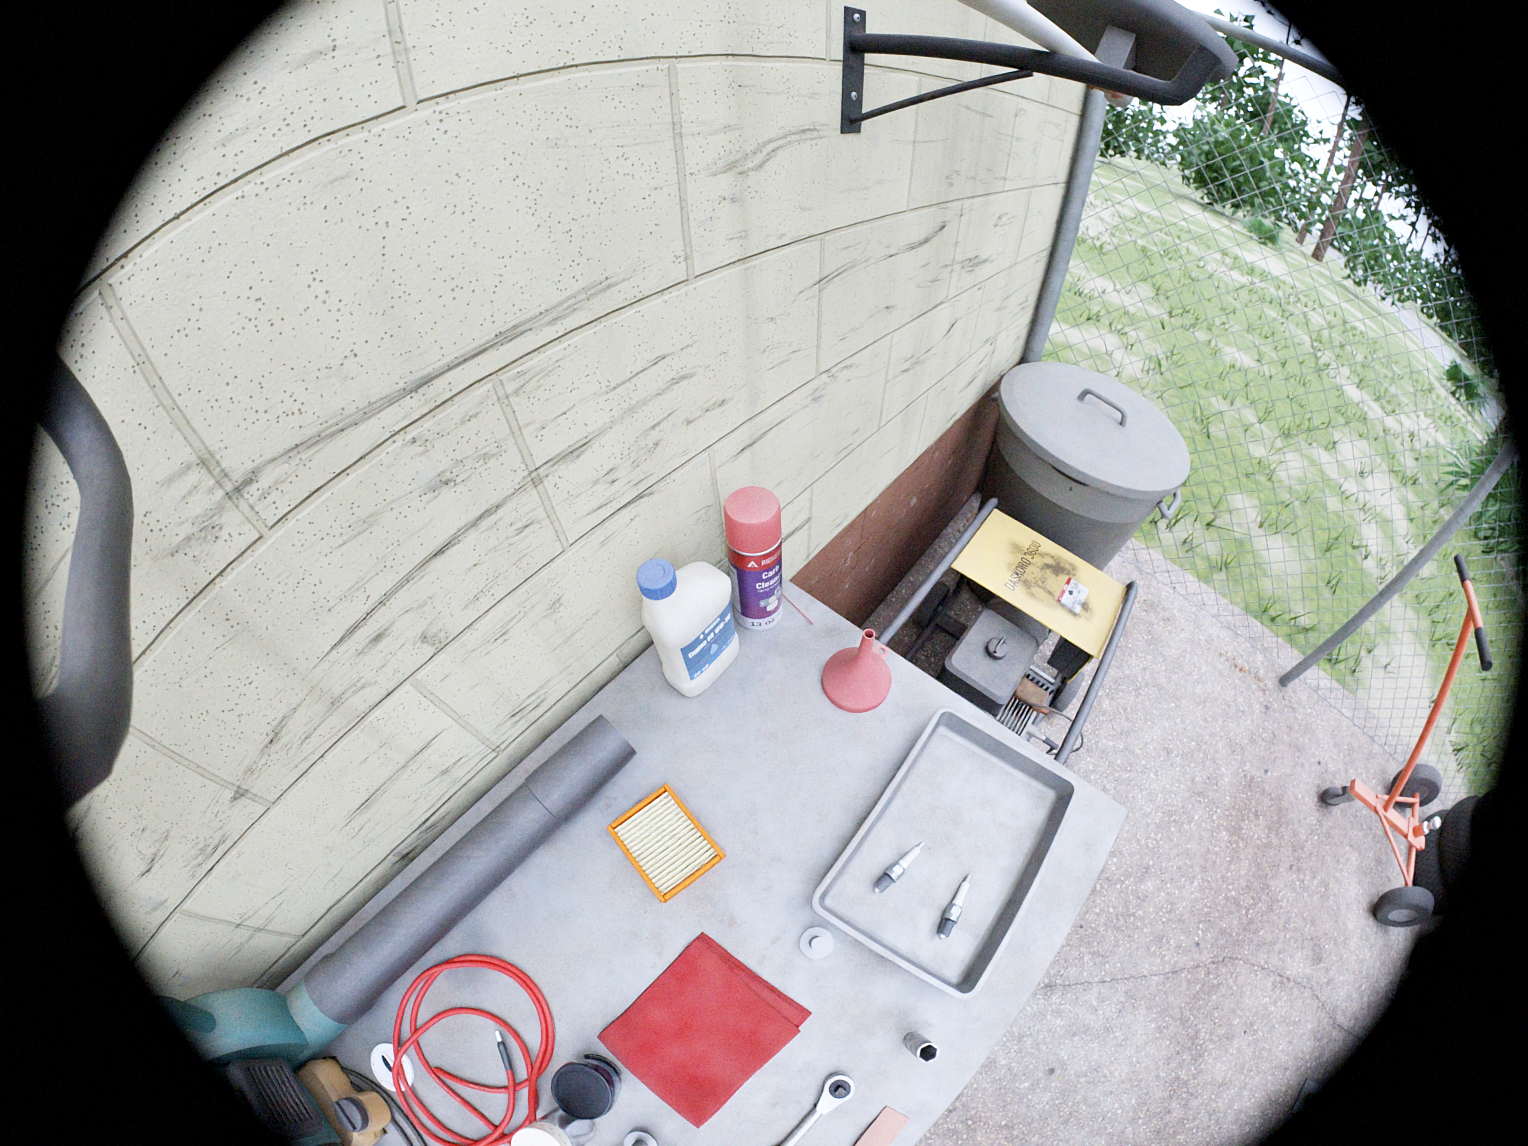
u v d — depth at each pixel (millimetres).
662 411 501
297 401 228
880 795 572
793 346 606
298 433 238
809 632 713
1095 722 1388
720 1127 337
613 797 571
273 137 129
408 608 375
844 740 616
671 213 370
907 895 494
